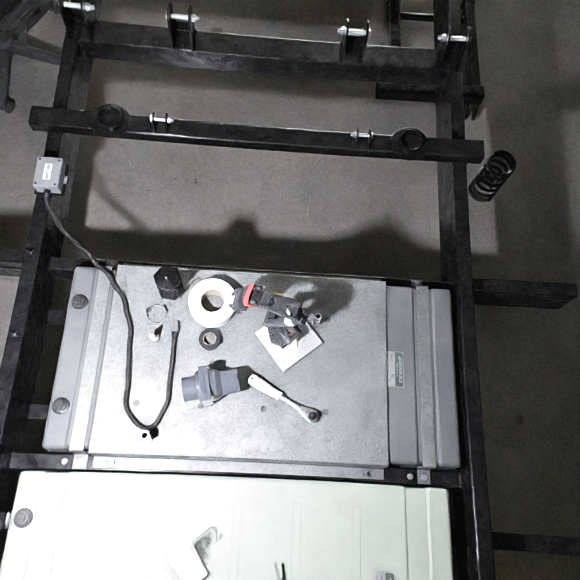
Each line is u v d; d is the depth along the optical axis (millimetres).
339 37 3220
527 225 2930
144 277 2130
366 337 2107
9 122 2938
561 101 3169
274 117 3042
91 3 2574
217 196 2883
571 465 2579
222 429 1975
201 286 2075
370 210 2908
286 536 1890
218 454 1949
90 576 1826
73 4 2320
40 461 1992
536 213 2954
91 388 2002
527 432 2611
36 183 2145
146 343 2053
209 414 1989
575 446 2606
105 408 1976
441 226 2434
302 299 2139
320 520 1911
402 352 2104
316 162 2975
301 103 3078
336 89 3117
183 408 1990
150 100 3028
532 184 3004
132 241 2782
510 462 2567
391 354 2099
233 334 2082
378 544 1900
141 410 1980
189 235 2809
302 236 2843
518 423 2621
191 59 2478
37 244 2128
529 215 2948
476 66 3072
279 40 2478
